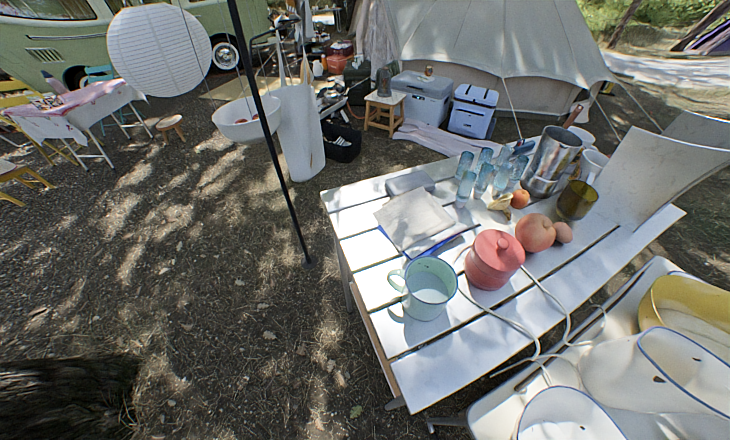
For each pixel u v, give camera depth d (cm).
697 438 32.3
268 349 104.8
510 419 35.4
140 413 81.9
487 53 230.5
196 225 158.1
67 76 319.5
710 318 40.4
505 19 225.3
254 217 162.8
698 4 1217.8
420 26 254.1
